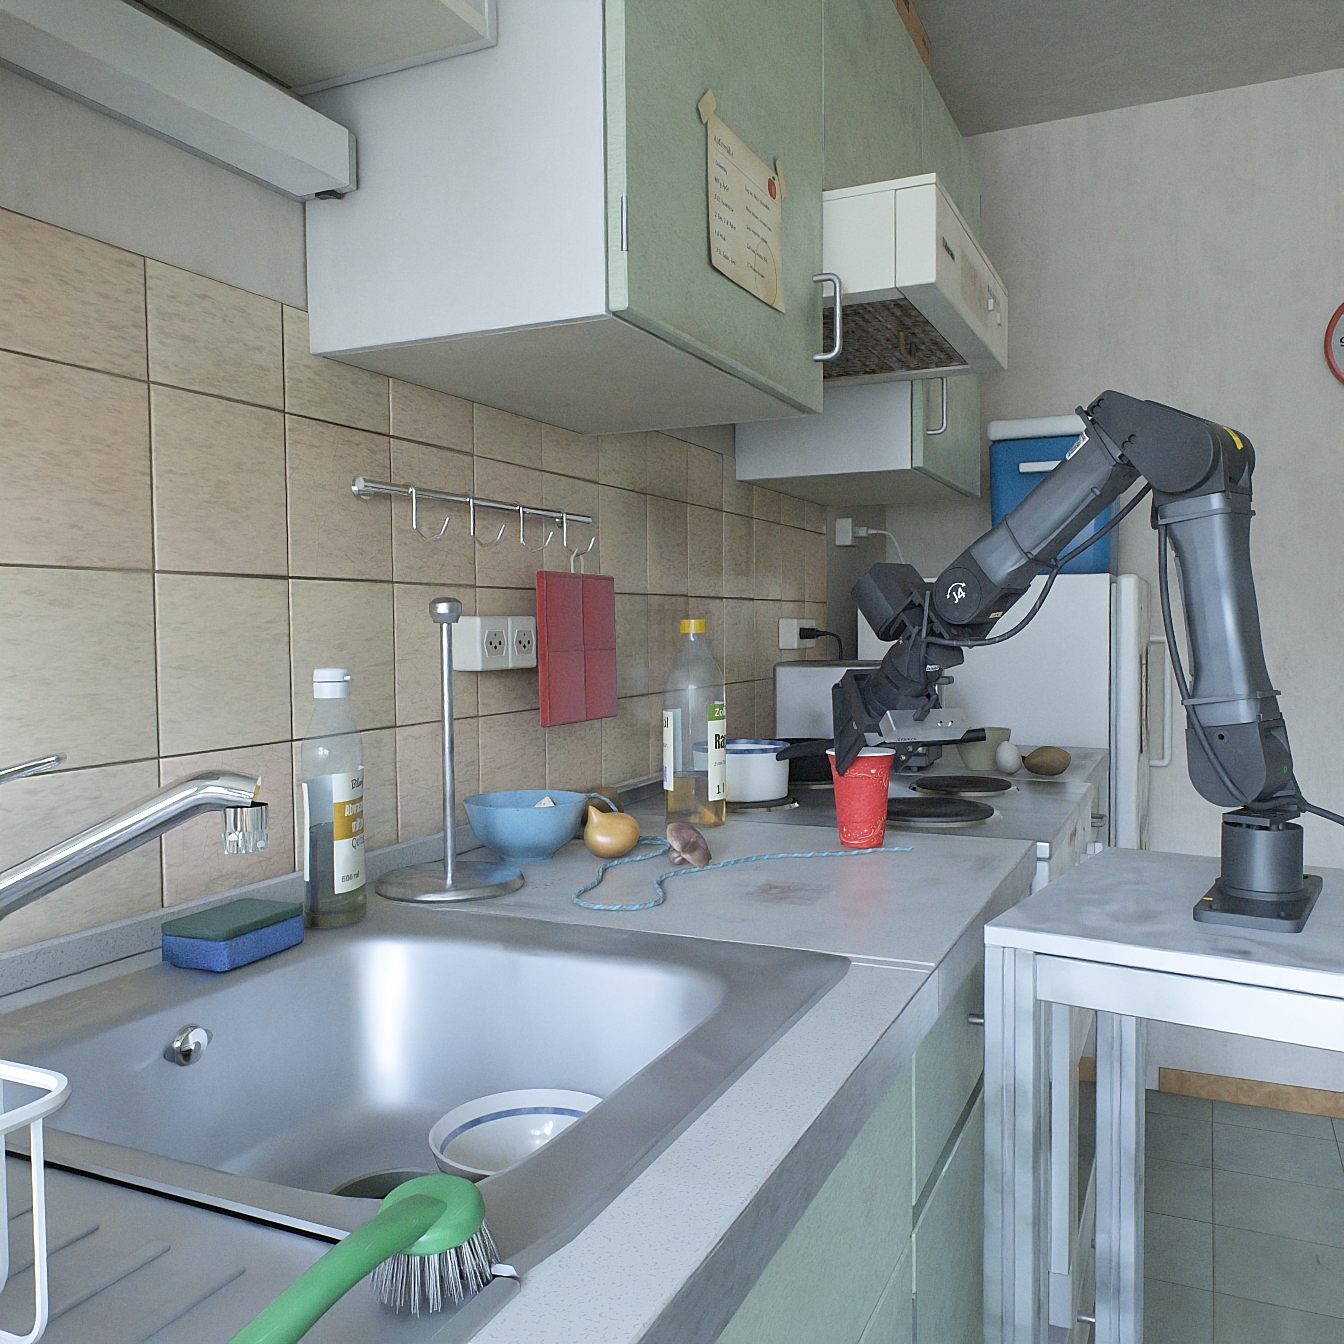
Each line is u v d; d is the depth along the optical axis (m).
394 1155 0.924
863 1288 0.764
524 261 1.006
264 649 1.059
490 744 1.393
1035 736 2.435
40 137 0.859
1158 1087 2.878
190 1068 0.839
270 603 1.066
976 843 1.362
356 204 1.079
